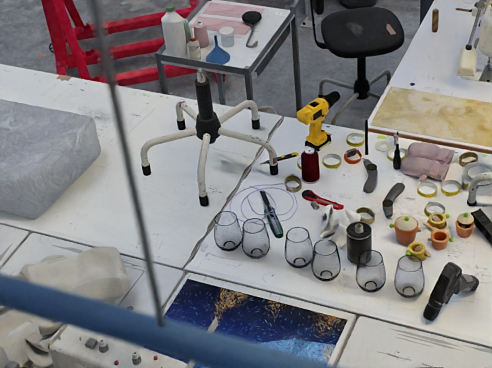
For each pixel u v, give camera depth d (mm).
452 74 3766
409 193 3267
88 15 5911
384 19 4635
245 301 2940
